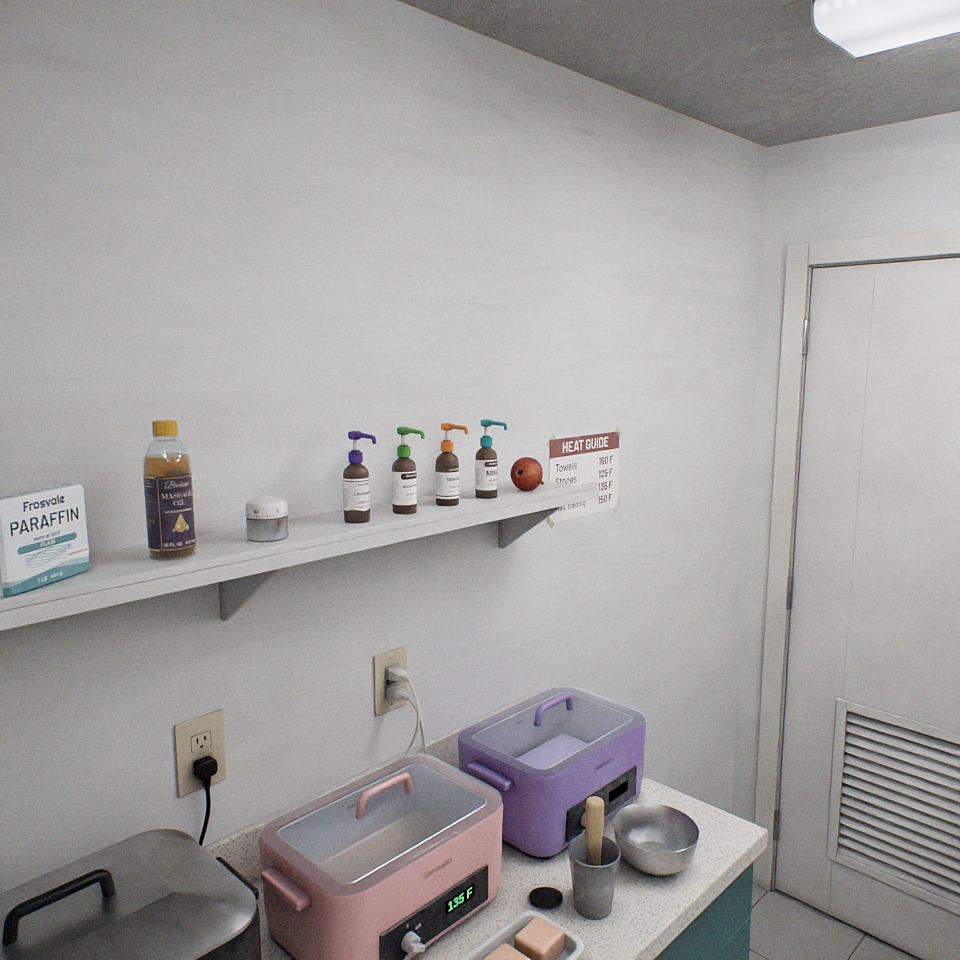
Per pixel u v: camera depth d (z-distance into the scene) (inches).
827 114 83.11
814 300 94.51
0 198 40.09
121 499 45.92
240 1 47.78
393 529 50.45
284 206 51.27
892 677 93.33
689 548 93.81
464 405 64.77
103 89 42.93
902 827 95.35
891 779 95.61
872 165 88.52
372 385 57.87
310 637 56.41
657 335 83.93
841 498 94.95
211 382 49.03
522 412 69.95
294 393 53.29
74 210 42.54
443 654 66.21
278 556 44.63
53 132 41.45
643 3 56.37
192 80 46.24
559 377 73.08
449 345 62.86
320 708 57.74
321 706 57.78
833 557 96.41
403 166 57.71
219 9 46.93
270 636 54.05
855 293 91.28
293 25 50.38
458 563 66.29
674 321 86.00
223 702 52.07
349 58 53.53
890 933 97.08
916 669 91.41
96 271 43.63
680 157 83.27
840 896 100.84
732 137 90.33
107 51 42.88
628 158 76.88
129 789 48.21
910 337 87.87
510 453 69.42
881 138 87.61
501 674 71.83
